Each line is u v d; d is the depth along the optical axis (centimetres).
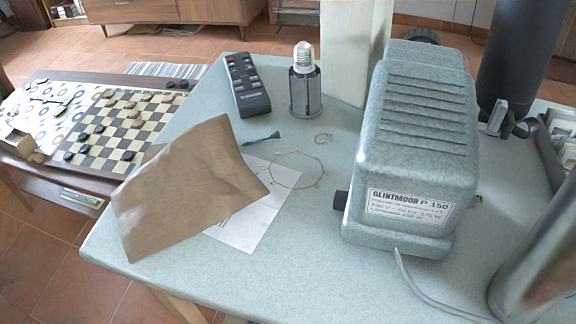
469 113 28.2
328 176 44.9
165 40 234.0
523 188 41.1
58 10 269.4
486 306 31.8
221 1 198.6
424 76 30.9
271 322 33.6
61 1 276.9
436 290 33.8
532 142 46.4
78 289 114.8
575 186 19.3
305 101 51.1
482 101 43.7
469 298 32.7
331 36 47.9
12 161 96.7
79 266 121.3
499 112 35.0
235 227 40.7
